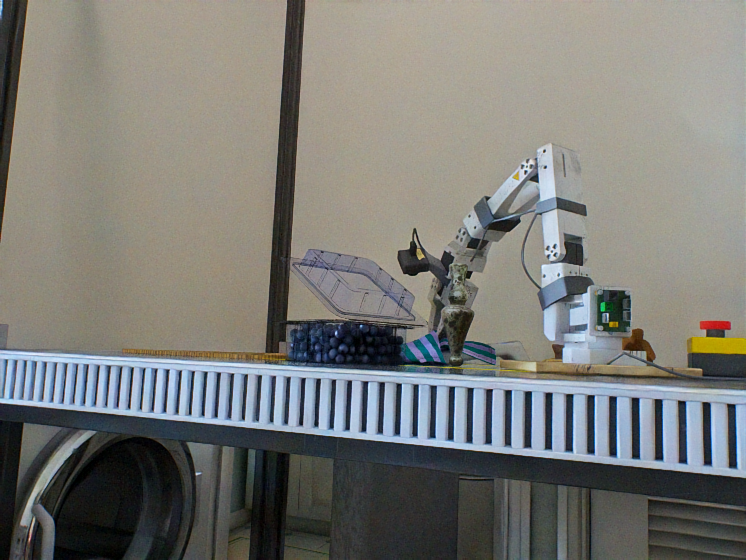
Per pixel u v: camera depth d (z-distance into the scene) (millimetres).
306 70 1313
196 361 523
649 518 1251
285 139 1284
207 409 476
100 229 844
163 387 496
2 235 710
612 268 1030
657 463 353
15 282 725
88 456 1175
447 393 407
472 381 401
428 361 824
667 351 983
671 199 1009
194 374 488
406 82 1219
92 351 750
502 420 390
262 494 1166
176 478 1428
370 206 1215
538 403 383
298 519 3069
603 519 1266
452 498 2067
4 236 712
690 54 1025
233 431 511
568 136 1085
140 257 914
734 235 967
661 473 388
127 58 892
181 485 1433
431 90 1196
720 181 984
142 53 920
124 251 884
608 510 1264
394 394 421
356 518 2017
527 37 1136
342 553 2115
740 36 1000
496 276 1102
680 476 384
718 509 1212
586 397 374
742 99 987
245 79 1172
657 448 358
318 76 1300
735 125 986
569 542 1274
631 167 1038
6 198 715
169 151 974
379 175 1216
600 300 613
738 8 1006
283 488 1180
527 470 419
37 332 752
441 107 1184
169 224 973
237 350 1142
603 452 366
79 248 811
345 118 1262
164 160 963
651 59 1048
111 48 864
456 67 1183
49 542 1043
